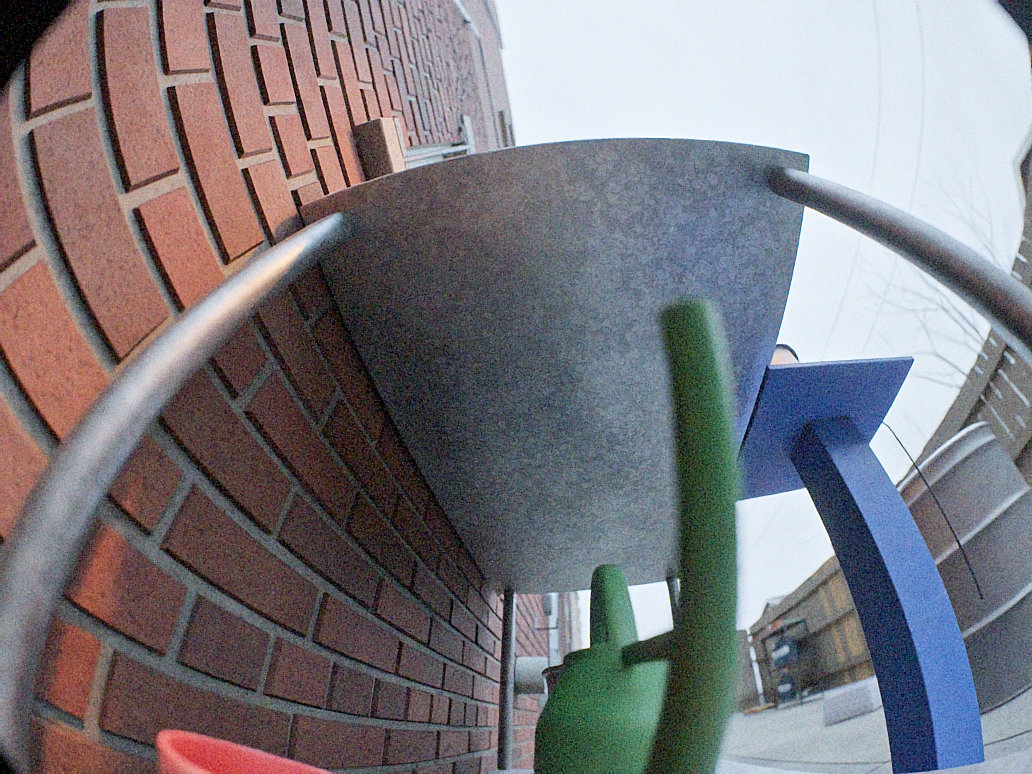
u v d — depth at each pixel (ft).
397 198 1.092
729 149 0.933
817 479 1.609
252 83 0.684
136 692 0.330
